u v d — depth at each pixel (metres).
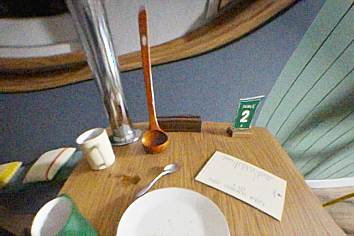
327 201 1.031
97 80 0.262
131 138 0.419
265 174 0.293
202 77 0.576
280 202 0.252
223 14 0.488
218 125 0.430
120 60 0.574
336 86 0.624
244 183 0.285
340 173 0.983
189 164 0.335
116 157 0.388
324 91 0.629
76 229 0.197
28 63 0.605
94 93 0.675
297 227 0.225
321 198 1.054
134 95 0.684
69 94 0.680
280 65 0.540
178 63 0.547
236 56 0.522
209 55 0.523
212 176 0.303
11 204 1.211
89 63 0.245
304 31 0.502
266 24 0.487
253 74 0.554
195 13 0.488
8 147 0.999
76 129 0.885
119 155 0.391
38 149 1.018
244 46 0.508
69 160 0.975
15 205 1.227
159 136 0.367
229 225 0.247
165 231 0.250
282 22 0.488
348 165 0.930
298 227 0.225
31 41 0.634
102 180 0.347
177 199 0.276
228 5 0.482
